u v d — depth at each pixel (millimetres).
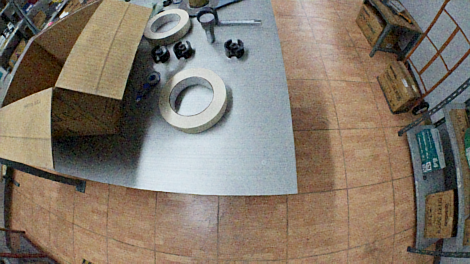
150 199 1077
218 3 456
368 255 806
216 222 1005
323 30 1555
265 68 362
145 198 1080
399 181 969
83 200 1077
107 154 314
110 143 323
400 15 1007
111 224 1008
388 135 1112
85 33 221
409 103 1050
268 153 296
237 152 301
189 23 424
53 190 1109
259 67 364
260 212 1012
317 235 920
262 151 298
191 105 341
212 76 334
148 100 354
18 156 173
